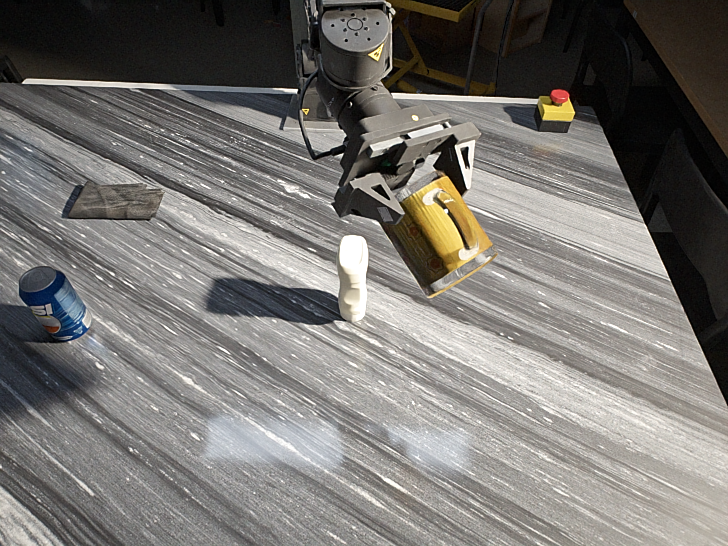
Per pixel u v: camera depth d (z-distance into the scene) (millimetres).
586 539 609
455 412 714
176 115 1202
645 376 755
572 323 818
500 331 806
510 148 1131
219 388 734
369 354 775
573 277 882
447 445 683
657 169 1328
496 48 3091
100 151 1105
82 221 960
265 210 986
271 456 670
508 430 697
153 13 3437
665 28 1668
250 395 728
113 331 797
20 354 768
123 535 605
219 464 662
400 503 633
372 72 443
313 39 483
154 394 727
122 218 958
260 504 630
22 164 1072
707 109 1343
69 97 1249
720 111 1337
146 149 1112
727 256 1008
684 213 1122
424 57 3068
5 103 1228
